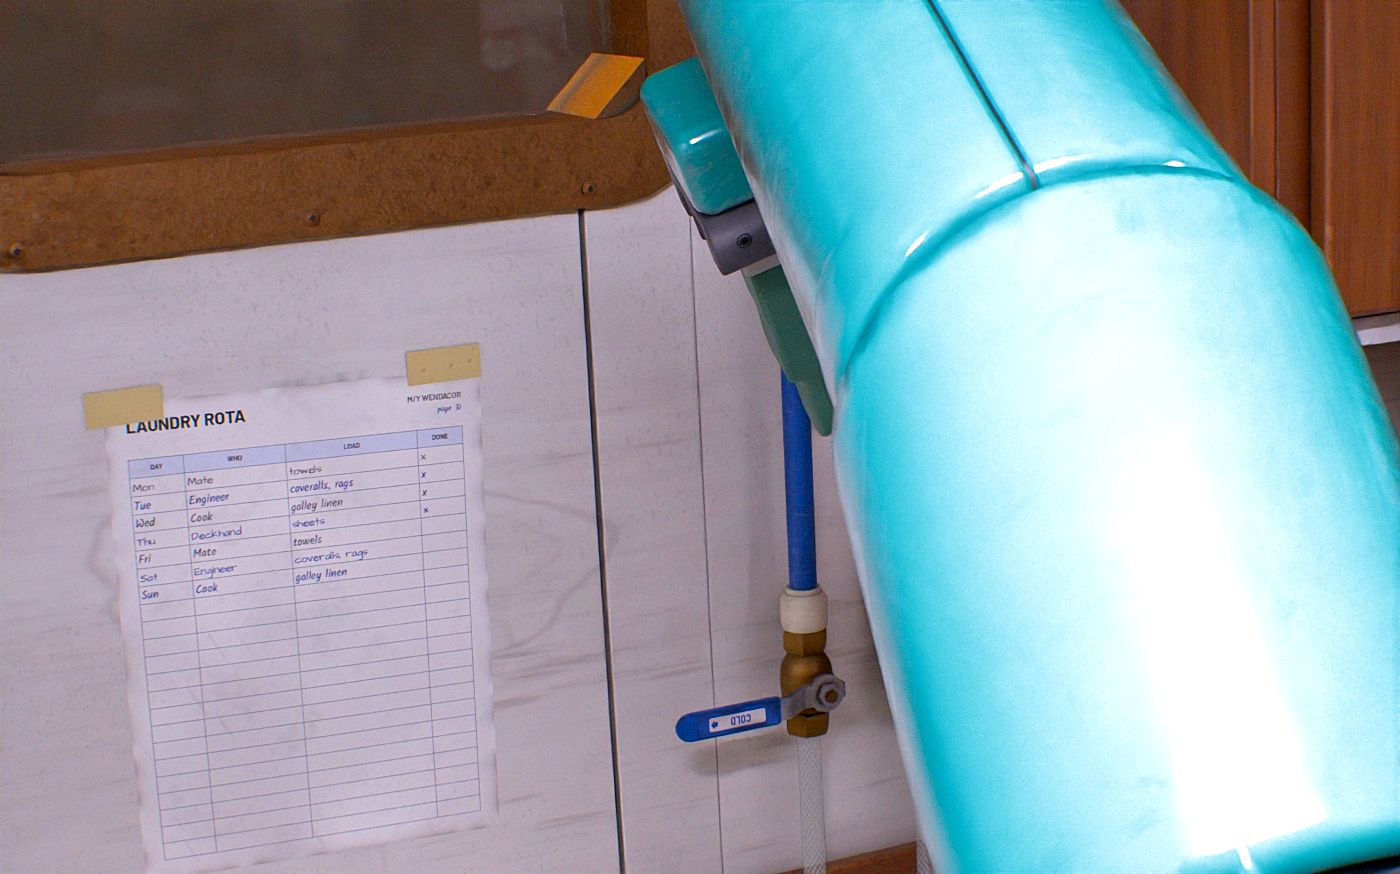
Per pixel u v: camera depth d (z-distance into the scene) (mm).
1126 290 302
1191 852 264
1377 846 261
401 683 1140
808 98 366
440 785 1161
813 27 373
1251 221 314
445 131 1094
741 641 1220
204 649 1091
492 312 1120
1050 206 311
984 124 333
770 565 1218
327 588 1112
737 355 1182
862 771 1272
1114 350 297
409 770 1152
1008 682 287
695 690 1215
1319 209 972
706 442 1186
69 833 1081
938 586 301
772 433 1201
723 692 1222
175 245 1037
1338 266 975
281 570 1100
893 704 317
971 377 305
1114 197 310
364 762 1140
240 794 1115
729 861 1247
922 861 1287
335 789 1136
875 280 332
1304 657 273
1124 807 270
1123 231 307
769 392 1195
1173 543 282
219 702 1100
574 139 1111
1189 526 283
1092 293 302
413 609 1134
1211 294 303
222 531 1082
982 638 292
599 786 1202
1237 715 270
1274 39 957
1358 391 308
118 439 1051
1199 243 307
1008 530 294
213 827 1112
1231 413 292
